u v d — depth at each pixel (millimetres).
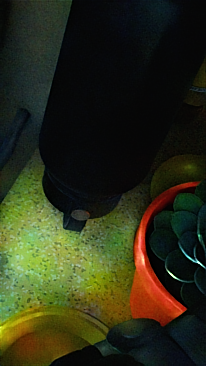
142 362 107
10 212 551
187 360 107
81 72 385
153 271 431
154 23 338
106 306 519
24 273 519
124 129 406
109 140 415
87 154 430
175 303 420
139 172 458
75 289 521
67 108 413
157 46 350
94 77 380
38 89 892
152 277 428
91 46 367
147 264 433
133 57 358
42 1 778
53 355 478
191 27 344
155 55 356
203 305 115
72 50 385
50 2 775
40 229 548
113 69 369
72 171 449
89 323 485
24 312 475
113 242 558
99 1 345
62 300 512
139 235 447
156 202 468
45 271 524
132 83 373
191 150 649
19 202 559
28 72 875
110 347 152
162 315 454
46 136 453
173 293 432
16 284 511
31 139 976
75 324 488
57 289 517
